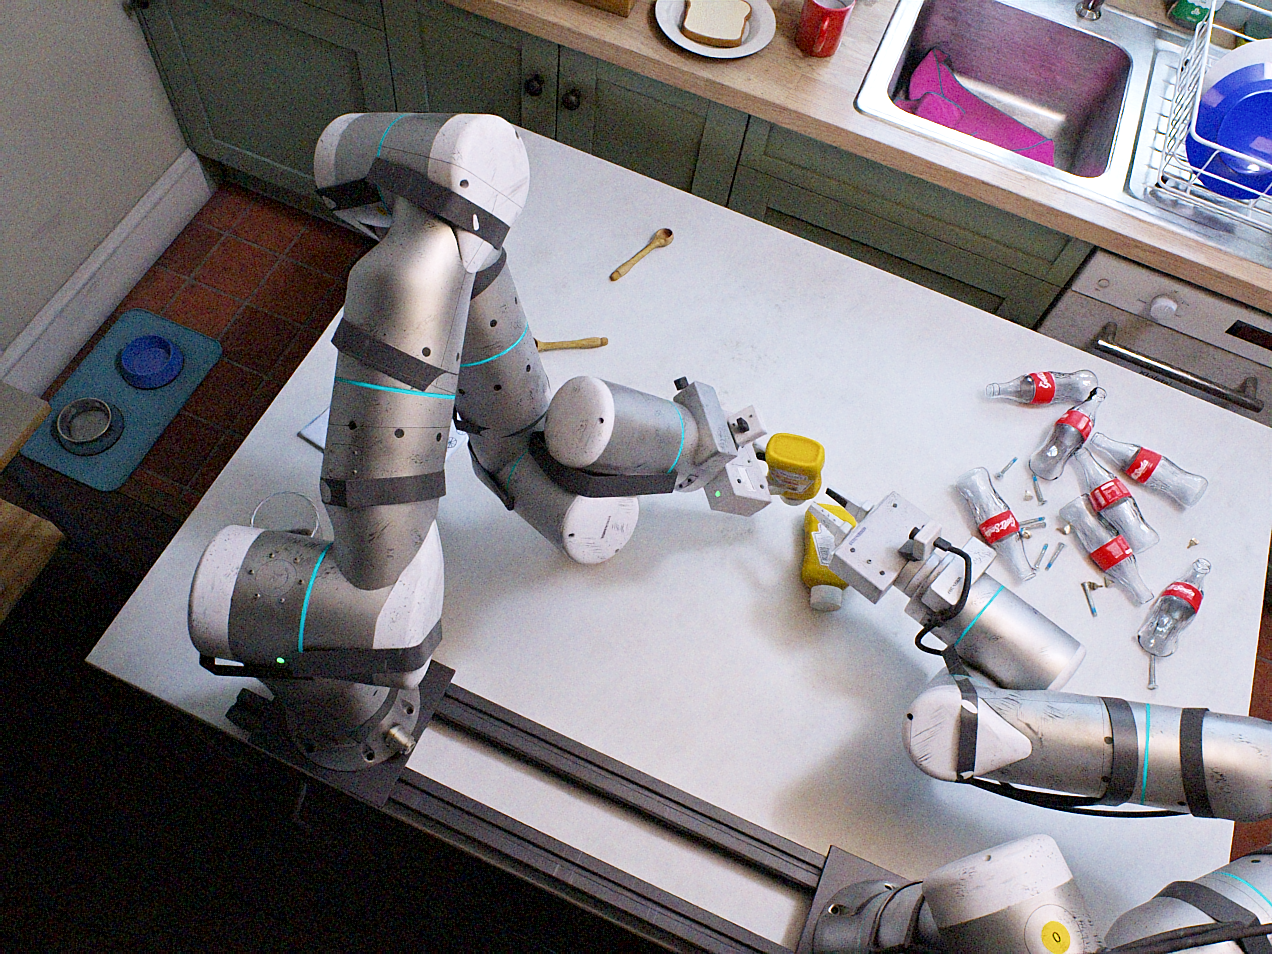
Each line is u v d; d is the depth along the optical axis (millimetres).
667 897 1140
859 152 1559
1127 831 1263
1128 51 1687
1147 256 1501
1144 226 1498
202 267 2402
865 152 1554
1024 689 1116
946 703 1035
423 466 834
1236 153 1415
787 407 1515
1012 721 1021
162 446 2173
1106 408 1571
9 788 1821
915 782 1268
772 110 1559
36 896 1742
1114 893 1226
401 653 823
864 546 1203
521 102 1815
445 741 1237
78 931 1724
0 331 2033
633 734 1264
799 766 1264
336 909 1782
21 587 1781
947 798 1262
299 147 2206
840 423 1510
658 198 1686
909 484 1472
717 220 1675
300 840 1830
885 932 949
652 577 1365
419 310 806
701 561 1383
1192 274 1495
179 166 2352
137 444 2164
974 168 1520
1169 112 1598
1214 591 1437
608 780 1195
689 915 1133
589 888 1137
